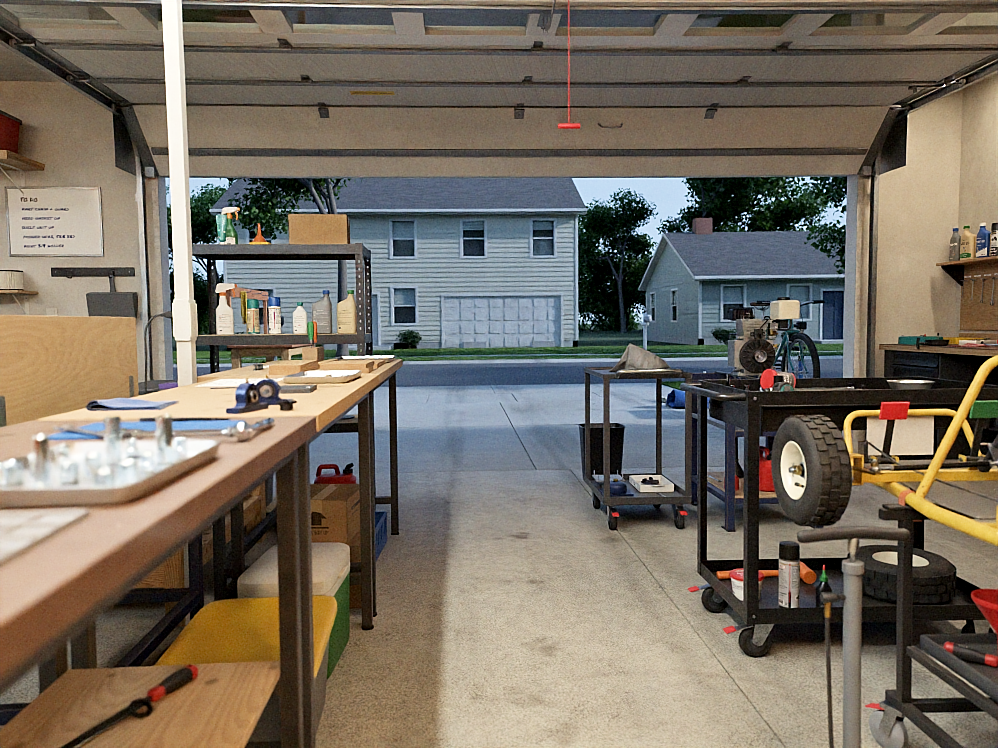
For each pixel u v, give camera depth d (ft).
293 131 16.539
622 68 13.936
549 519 14.032
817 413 8.090
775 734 6.779
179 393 6.878
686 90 15.319
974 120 17.810
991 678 5.630
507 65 13.694
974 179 17.813
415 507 15.056
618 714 7.085
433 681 7.763
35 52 12.959
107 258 17.478
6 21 11.668
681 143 17.174
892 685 7.635
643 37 12.444
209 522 3.227
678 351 87.094
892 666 8.046
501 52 12.886
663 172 17.767
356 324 14.104
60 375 6.933
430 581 10.742
